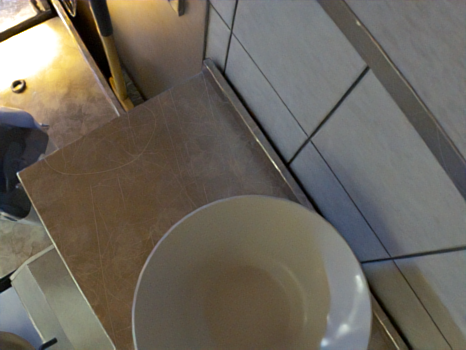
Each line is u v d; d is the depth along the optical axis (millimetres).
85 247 471
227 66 511
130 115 523
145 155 512
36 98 1171
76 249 469
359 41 268
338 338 335
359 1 249
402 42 237
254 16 379
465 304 323
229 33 452
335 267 347
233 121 542
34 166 486
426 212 308
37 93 1175
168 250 323
